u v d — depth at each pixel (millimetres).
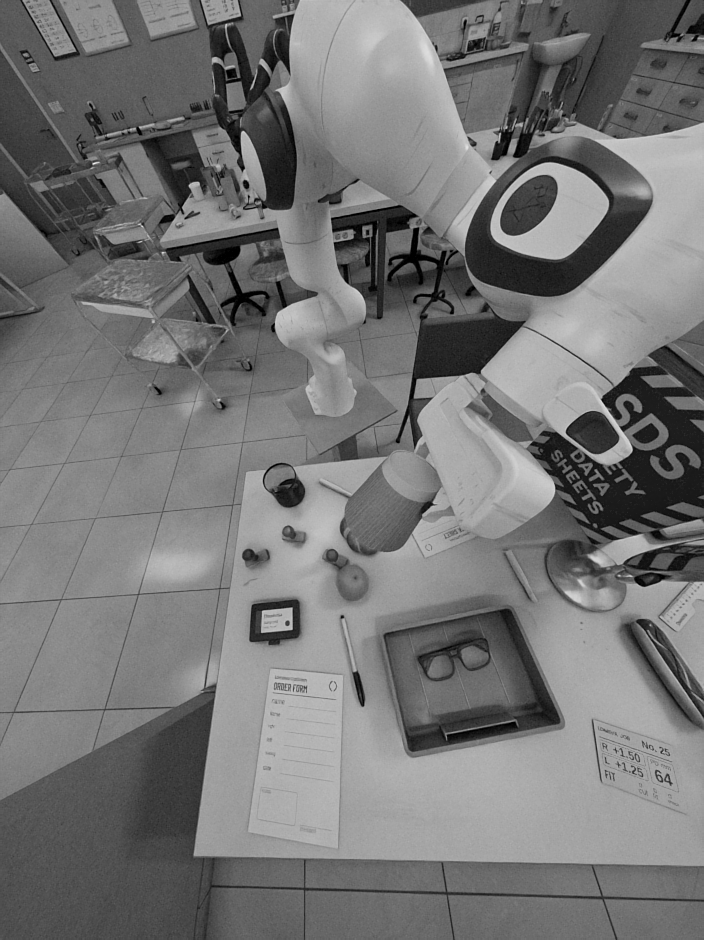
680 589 491
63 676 1206
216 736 470
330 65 241
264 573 599
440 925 767
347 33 226
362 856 384
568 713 430
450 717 443
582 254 166
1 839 416
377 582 561
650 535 540
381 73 225
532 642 480
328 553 537
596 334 177
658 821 367
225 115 1850
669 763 389
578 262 168
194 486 1630
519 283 194
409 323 2153
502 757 415
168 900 701
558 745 414
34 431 2075
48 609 1367
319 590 567
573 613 493
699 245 143
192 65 3283
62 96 3427
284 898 825
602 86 3350
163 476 1698
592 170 153
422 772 418
